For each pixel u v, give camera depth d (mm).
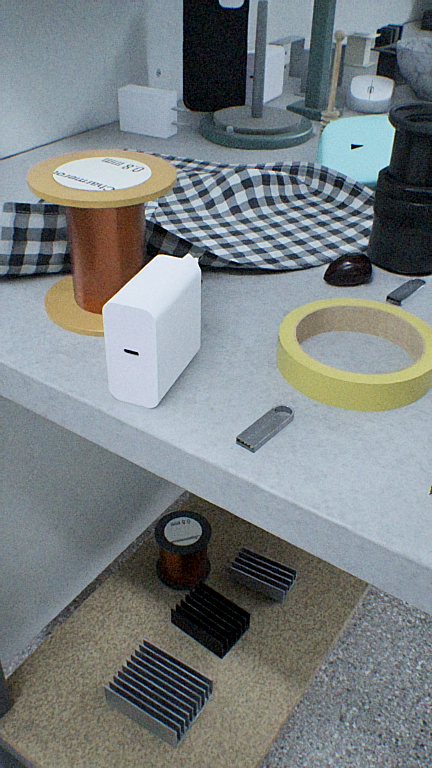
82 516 1106
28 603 1065
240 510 362
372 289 511
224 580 1161
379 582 328
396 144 493
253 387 410
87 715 970
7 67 691
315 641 1072
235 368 425
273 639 1073
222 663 1039
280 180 641
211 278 519
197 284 402
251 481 347
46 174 432
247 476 349
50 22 715
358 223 597
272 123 785
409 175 491
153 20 838
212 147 769
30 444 939
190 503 1302
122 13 793
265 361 432
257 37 754
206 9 824
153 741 943
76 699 989
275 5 1040
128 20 804
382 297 501
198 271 400
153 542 1224
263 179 626
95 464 1086
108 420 391
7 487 930
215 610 1081
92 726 958
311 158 746
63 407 411
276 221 605
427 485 346
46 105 748
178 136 799
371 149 649
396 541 316
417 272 523
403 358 438
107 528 1184
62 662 1035
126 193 409
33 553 1031
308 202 642
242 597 1135
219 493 366
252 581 1136
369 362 433
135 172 437
